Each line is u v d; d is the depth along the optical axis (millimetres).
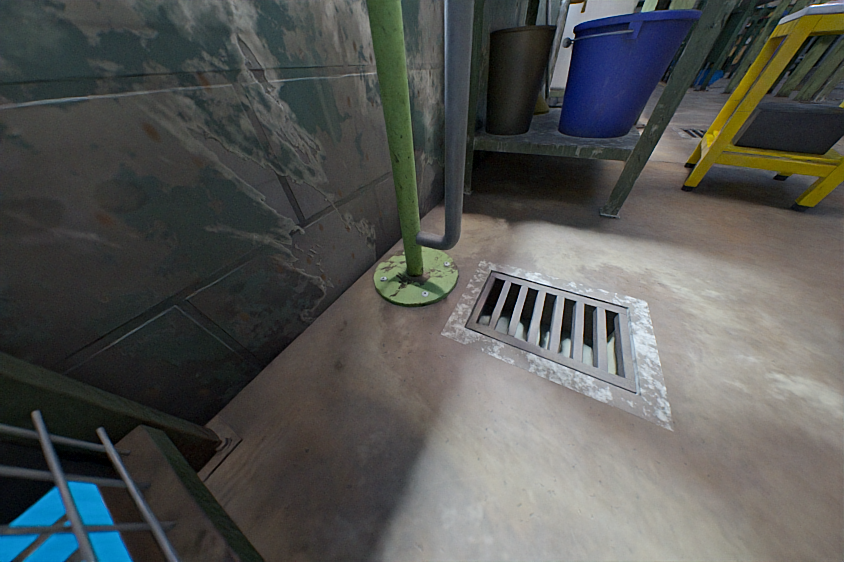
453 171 347
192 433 283
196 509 182
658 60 573
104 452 215
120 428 221
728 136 715
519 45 644
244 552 171
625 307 472
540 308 482
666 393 345
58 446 188
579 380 367
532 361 396
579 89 675
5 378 158
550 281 537
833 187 638
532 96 738
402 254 631
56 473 143
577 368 384
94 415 203
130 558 167
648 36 539
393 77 302
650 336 417
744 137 727
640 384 357
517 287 547
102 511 183
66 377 203
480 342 429
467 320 477
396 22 270
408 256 519
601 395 349
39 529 114
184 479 201
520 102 739
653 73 594
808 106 706
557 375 375
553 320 460
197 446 291
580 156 684
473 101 721
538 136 779
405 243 497
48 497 176
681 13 504
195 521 177
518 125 788
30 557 152
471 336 440
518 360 399
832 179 633
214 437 317
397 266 594
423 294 510
